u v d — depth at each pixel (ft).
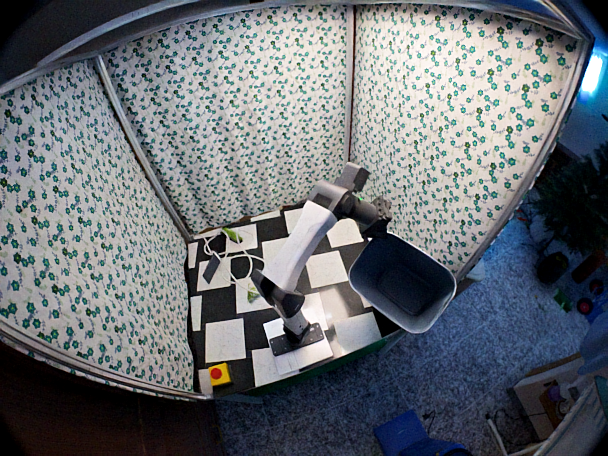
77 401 1.260
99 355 1.164
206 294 3.196
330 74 2.820
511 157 1.284
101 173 1.779
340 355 2.564
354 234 3.777
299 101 3.027
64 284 1.045
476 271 4.329
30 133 0.847
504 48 0.992
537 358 4.158
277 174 3.809
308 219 1.523
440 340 5.039
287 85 2.780
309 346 2.609
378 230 2.001
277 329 2.769
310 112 3.201
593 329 2.058
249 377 2.435
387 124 2.644
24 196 0.829
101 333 1.253
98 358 1.145
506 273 6.006
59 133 1.161
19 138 0.755
